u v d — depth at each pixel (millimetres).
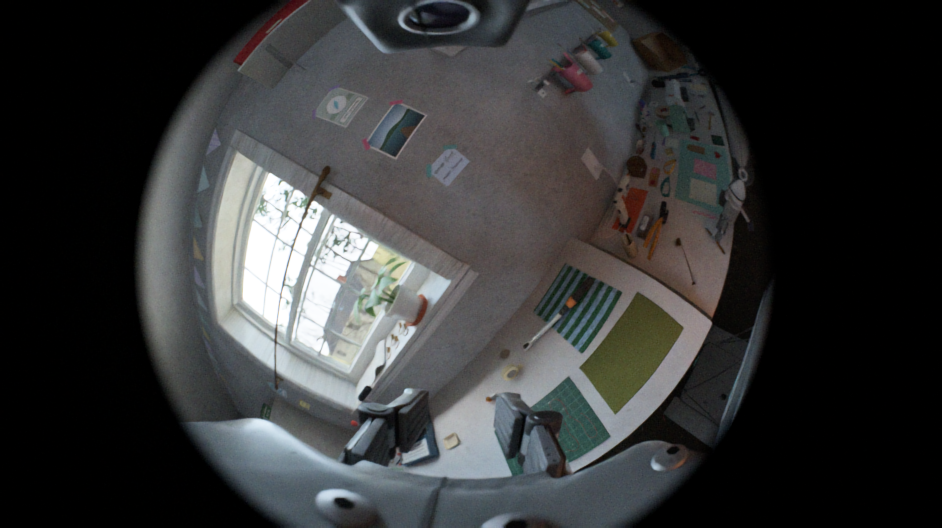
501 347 707
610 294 445
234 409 673
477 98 453
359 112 405
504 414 75
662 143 407
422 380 792
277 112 306
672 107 236
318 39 197
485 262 645
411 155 489
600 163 599
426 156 498
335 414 822
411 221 555
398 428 62
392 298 683
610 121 532
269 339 740
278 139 353
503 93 455
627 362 307
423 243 566
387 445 50
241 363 572
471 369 765
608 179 631
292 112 331
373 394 758
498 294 699
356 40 264
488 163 536
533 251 668
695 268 251
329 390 800
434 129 472
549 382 469
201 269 352
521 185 578
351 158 454
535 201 606
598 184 630
